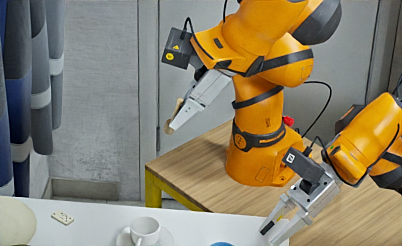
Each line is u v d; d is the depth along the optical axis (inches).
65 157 128.20
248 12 63.38
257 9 62.88
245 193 93.18
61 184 130.30
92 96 122.52
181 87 121.31
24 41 92.00
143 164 127.63
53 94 110.93
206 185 94.01
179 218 84.19
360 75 117.97
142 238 78.95
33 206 85.01
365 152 74.03
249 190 93.56
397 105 74.58
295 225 74.10
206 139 100.05
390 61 115.80
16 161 96.77
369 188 94.24
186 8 115.19
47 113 107.03
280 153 93.40
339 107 120.74
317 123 122.34
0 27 89.02
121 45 118.06
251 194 93.08
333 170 74.39
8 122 90.64
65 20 116.89
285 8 62.32
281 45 85.29
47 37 103.93
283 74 85.40
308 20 66.14
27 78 94.67
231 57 64.30
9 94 92.99
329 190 74.31
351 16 113.74
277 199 92.57
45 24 102.55
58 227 82.88
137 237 79.06
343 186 94.40
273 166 93.13
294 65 85.06
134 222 80.34
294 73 85.31
